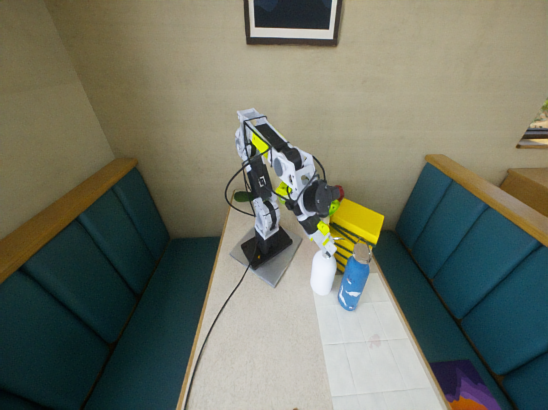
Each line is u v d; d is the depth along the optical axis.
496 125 1.029
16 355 0.500
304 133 0.981
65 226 0.631
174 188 1.090
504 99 0.962
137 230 0.969
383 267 1.093
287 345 0.531
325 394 0.456
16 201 0.599
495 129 1.040
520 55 0.868
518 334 0.666
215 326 0.563
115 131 0.916
